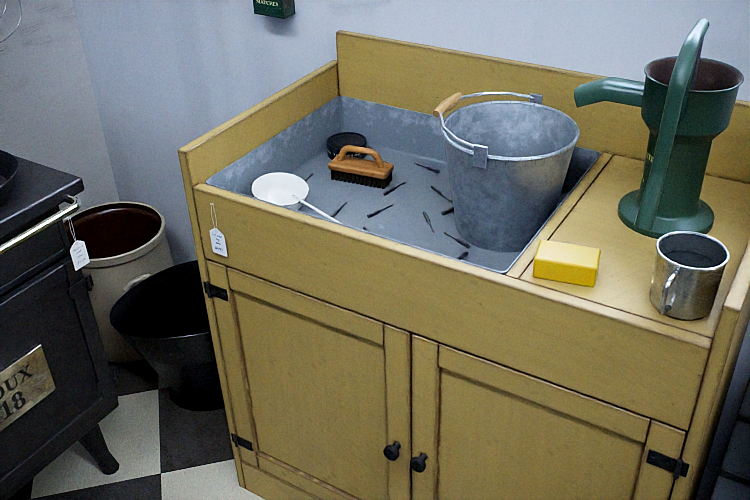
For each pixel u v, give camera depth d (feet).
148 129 7.368
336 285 4.479
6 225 4.629
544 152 4.847
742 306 3.283
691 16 4.398
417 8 5.274
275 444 5.718
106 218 7.670
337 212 5.081
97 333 5.586
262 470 5.962
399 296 4.256
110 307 7.105
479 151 4.240
